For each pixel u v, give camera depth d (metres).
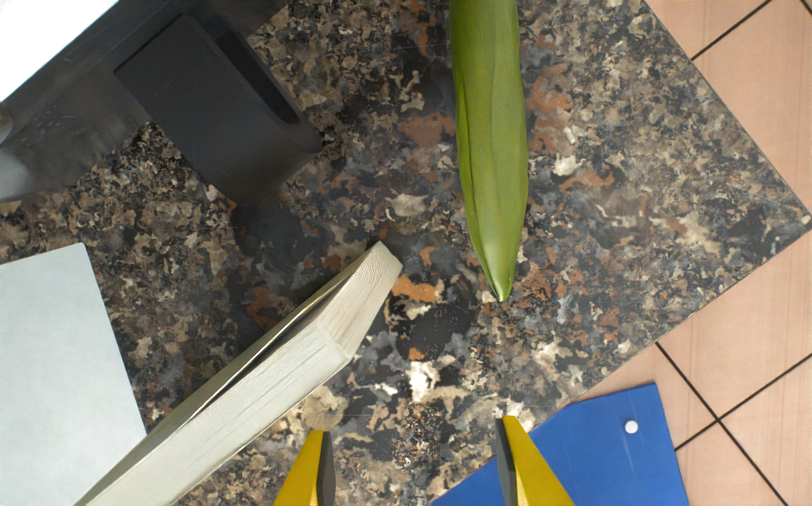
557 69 0.526
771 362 1.440
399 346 0.554
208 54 0.397
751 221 0.530
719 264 0.534
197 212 0.552
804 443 1.454
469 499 1.492
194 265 0.557
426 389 0.557
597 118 0.528
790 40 1.375
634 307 0.541
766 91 1.387
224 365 0.564
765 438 1.457
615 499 1.474
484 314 0.548
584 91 0.527
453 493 1.492
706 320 1.439
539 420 0.554
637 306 0.541
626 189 0.533
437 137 0.536
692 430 1.463
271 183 0.428
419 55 0.531
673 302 0.539
